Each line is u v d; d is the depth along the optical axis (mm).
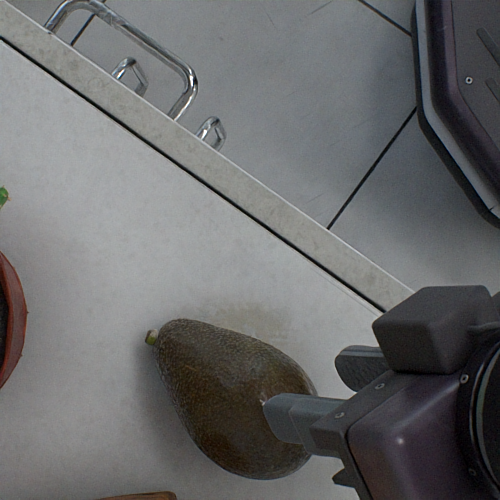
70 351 649
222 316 645
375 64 1513
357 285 644
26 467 647
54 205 655
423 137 1504
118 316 649
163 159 652
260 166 1514
